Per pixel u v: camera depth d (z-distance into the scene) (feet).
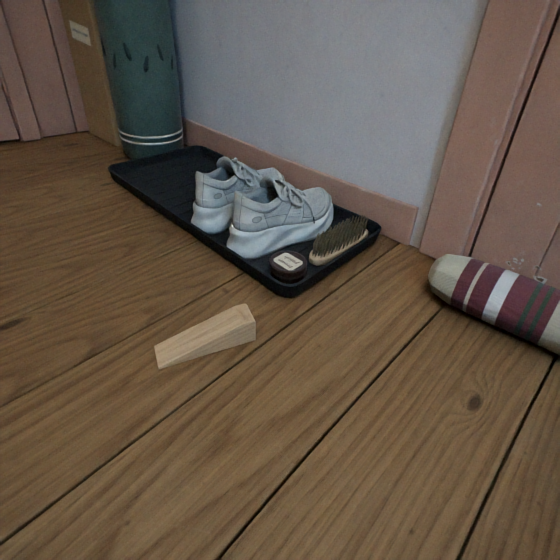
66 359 1.705
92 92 3.938
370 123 2.519
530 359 1.789
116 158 3.736
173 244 2.508
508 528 1.228
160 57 3.334
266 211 2.278
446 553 1.164
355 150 2.661
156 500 1.247
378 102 2.437
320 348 1.793
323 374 1.668
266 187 2.437
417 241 2.541
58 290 2.087
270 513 1.221
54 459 1.353
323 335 1.863
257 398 1.558
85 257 2.350
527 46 1.812
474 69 1.975
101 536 1.171
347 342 1.830
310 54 2.691
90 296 2.055
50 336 1.815
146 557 1.130
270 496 1.275
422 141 2.315
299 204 2.415
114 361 1.700
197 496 1.257
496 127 1.983
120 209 2.883
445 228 2.322
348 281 2.240
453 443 1.438
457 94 2.111
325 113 2.747
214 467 1.331
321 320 1.951
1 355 1.720
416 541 1.182
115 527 1.189
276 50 2.896
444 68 2.119
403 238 2.570
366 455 1.383
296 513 1.224
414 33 2.174
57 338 1.805
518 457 1.411
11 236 2.511
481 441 1.451
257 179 2.774
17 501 1.251
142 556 1.132
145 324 1.891
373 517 1.226
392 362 1.743
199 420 1.473
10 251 2.374
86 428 1.444
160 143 3.618
